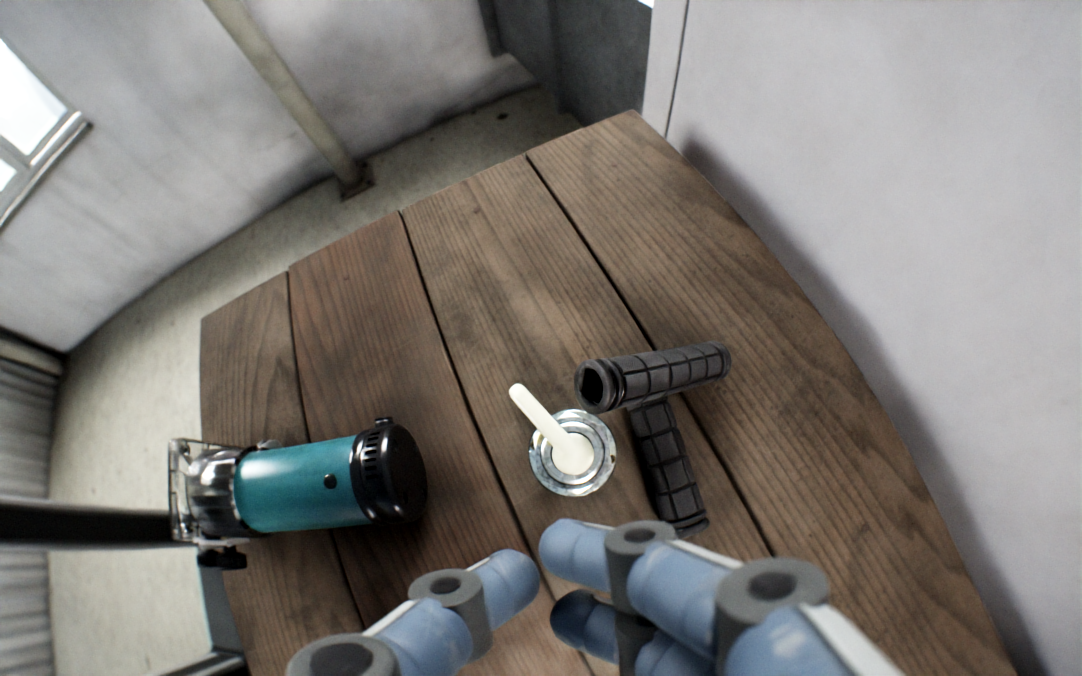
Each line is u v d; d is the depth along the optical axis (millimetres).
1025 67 76
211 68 902
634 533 66
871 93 185
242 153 1189
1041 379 99
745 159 355
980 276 142
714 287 292
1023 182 98
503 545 221
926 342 200
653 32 391
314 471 200
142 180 1022
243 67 960
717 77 334
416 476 230
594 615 65
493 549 220
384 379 301
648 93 471
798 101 254
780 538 185
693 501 192
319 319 342
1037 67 69
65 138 747
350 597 208
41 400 1047
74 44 567
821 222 286
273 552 229
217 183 1221
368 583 214
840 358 238
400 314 330
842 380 229
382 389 296
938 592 116
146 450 949
